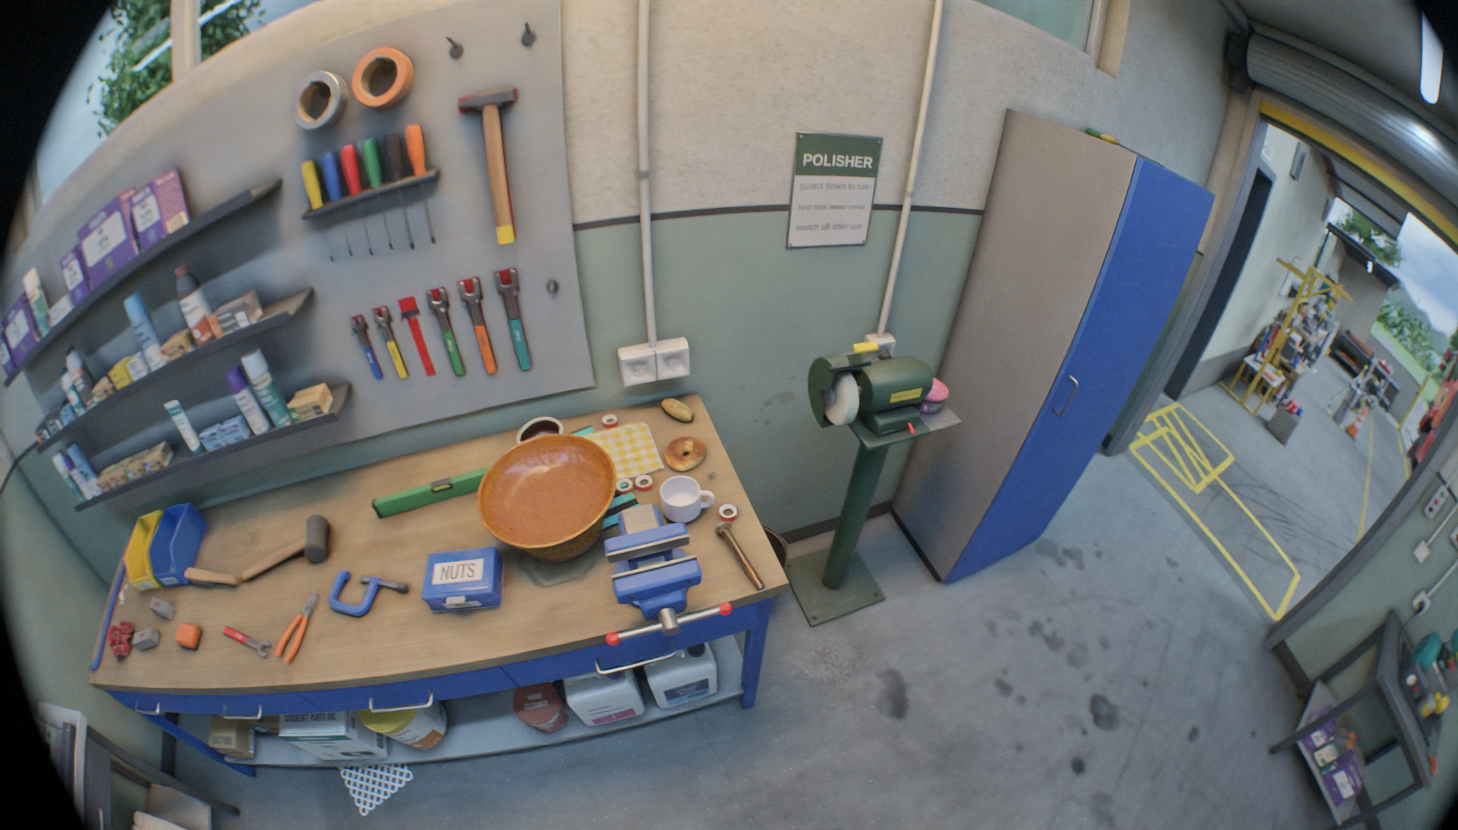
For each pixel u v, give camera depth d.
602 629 0.833
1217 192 1.569
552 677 0.882
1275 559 2.005
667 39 0.749
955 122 1.079
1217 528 2.221
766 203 1.080
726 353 1.326
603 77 0.759
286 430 0.757
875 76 0.936
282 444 0.880
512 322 0.993
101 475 0.457
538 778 1.265
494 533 0.817
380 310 0.839
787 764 1.402
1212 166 1.538
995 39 0.927
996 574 2.011
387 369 0.928
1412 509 0.749
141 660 0.419
